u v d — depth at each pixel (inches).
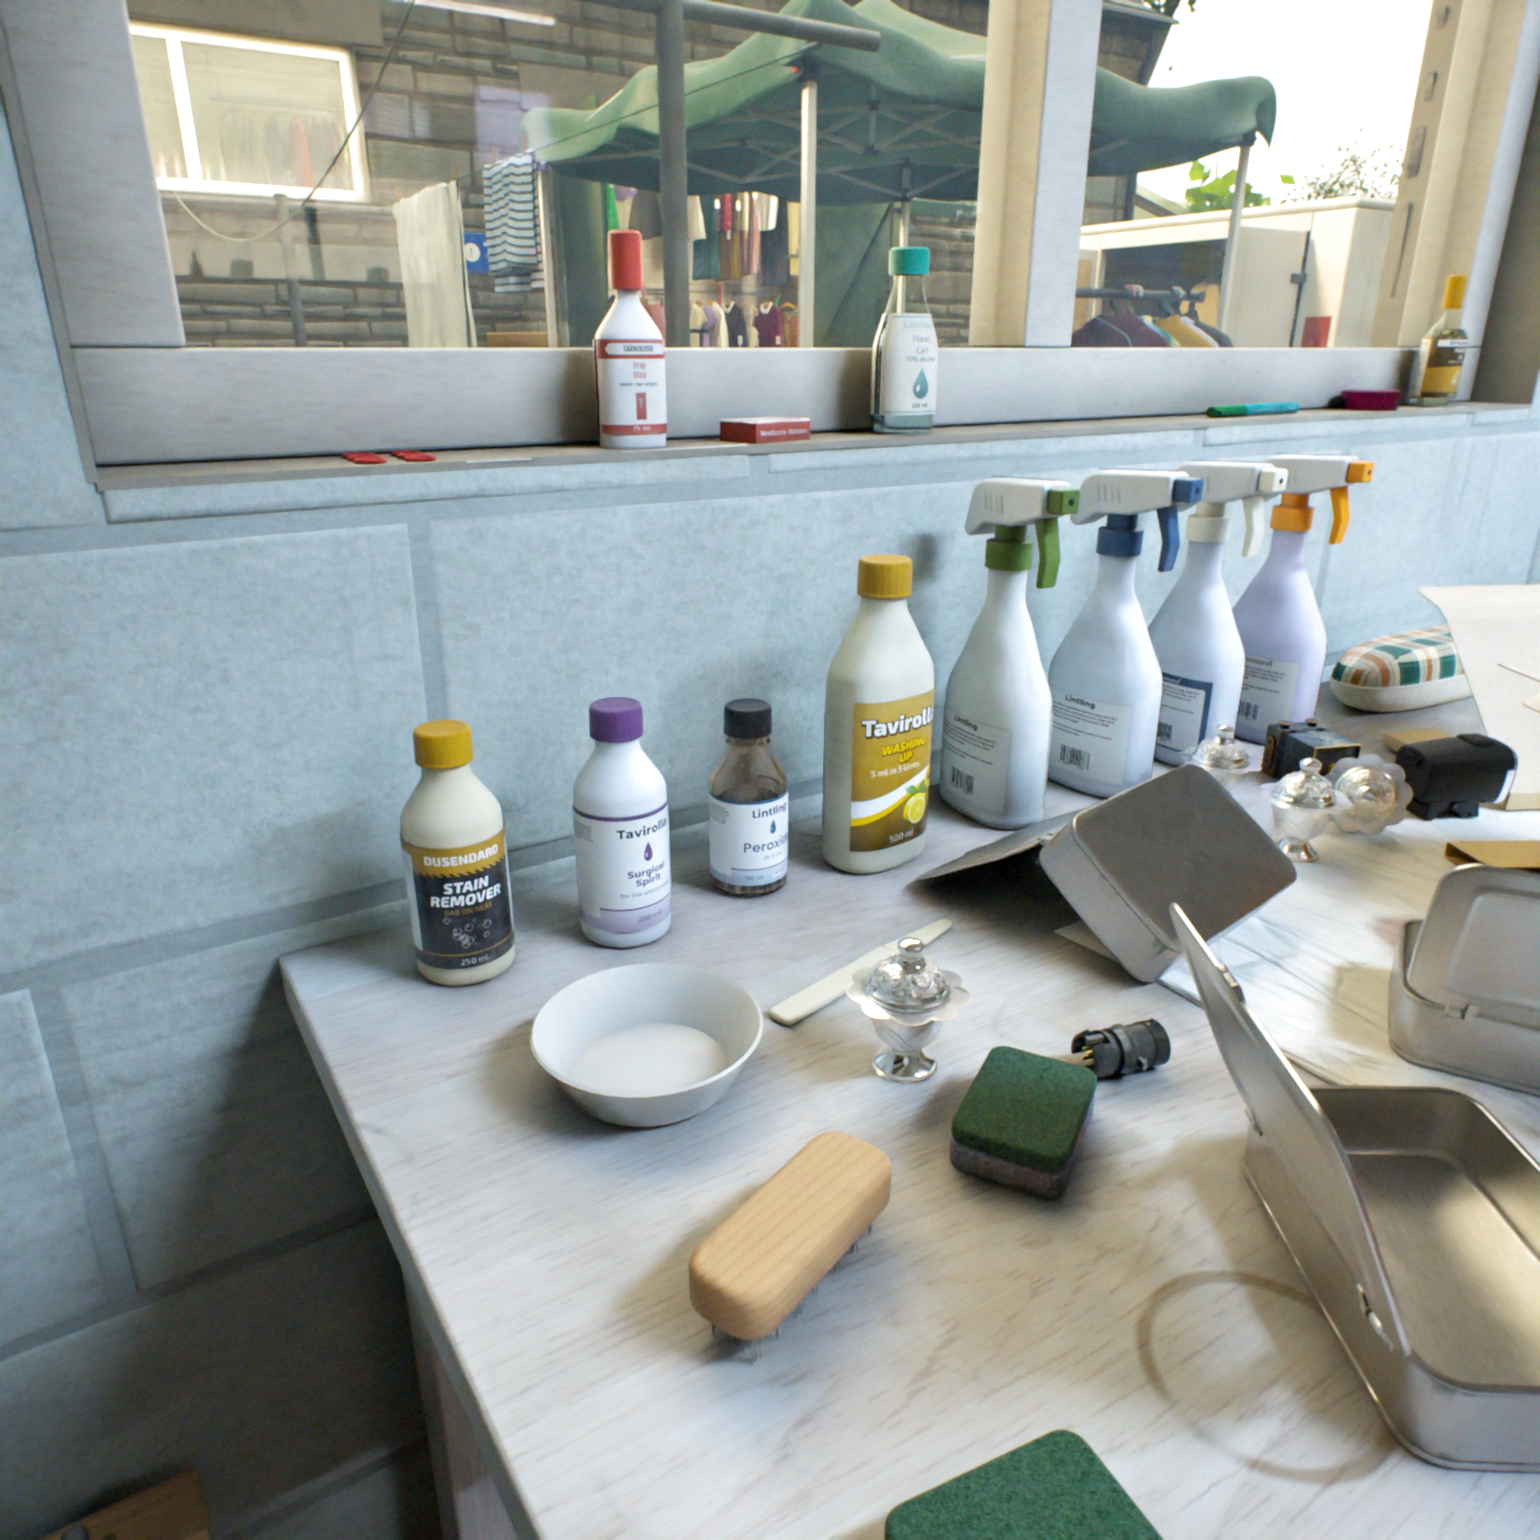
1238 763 31.73
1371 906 27.38
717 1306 14.73
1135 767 33.31
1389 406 43.21
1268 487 32.47
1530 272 47.62
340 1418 30.27
